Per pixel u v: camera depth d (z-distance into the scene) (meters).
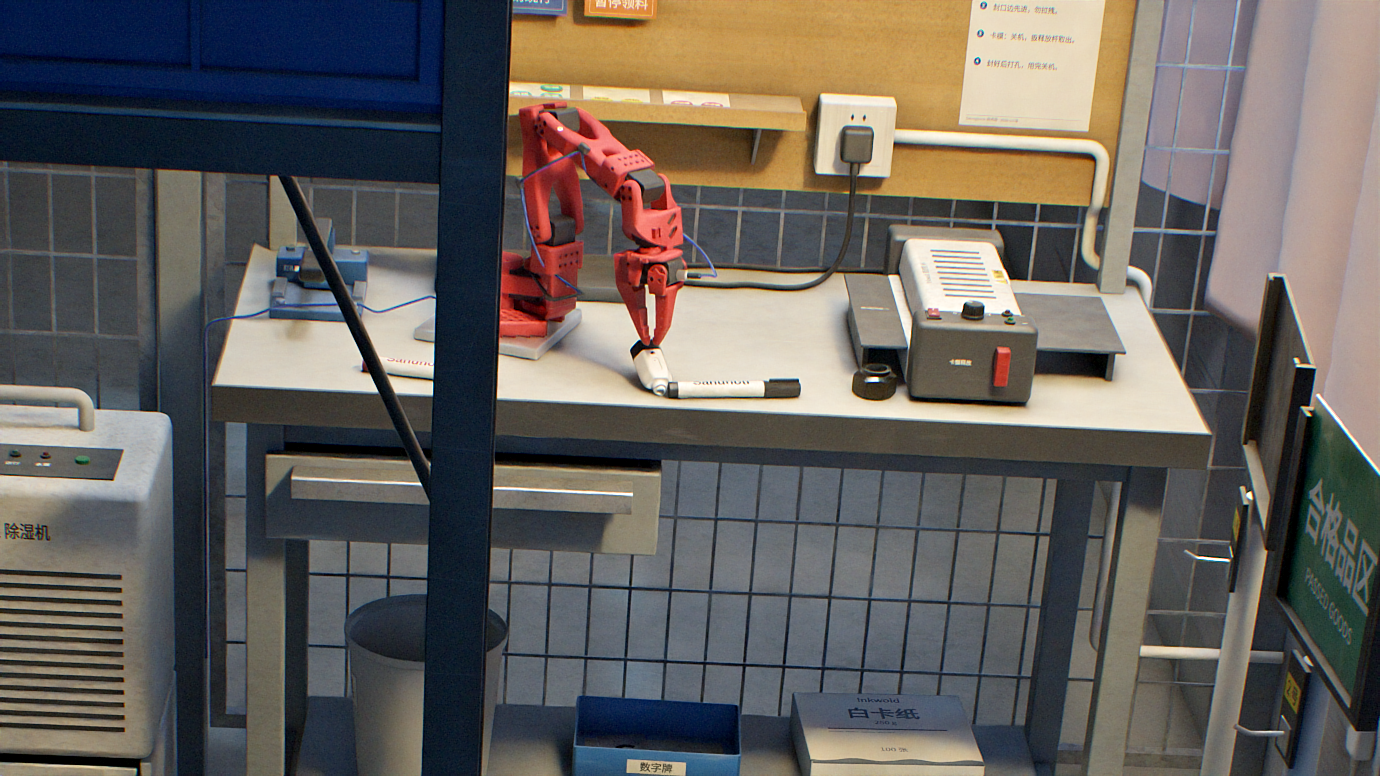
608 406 3.208
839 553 4.861
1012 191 3.590
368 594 4.609
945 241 3.482
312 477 3.226
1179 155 3.876
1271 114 3.462
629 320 3.445
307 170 1.493
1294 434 2.435
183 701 3.899
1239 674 2.651
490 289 1.521
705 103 3.468
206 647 3.555
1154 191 4.838
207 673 3.933
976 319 3.238
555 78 3.510
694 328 3.435
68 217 6.089
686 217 6.350
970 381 3.258
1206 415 4.409
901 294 3.444
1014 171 3.579
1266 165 3.479
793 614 4.645
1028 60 3.517
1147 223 4.882
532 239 3.280
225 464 3.773
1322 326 3.232
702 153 3.556
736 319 3.471
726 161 3.562
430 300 3.461
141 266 3.645
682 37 3.492
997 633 4.632
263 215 6.180
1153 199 4.843
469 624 1.607
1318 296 3.222
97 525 3.399
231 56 1.482
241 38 1.478
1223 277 3.581
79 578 3.429
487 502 1.575
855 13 3.486
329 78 1.479
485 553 1.588
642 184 3.166
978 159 3.570
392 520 3.285
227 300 5.720
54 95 1.487
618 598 4.655
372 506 3.277
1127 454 3.253
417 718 3.547
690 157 3.558
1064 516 3.732
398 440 3.273
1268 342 2.636
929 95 3.533
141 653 3.476
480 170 1.493
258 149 1.488
